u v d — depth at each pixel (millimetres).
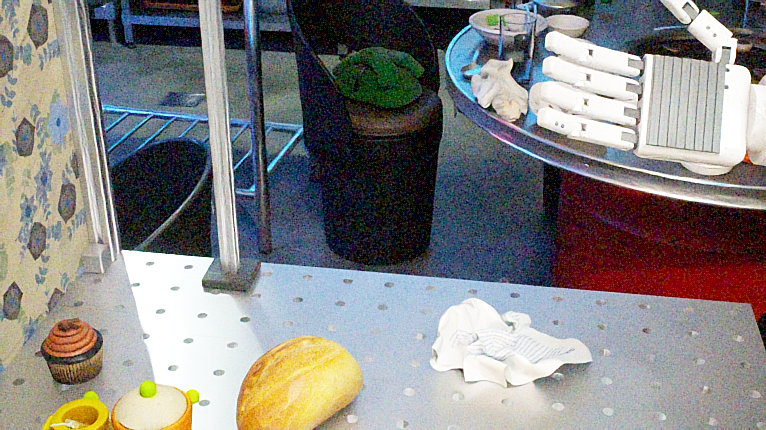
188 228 1456
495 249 2681
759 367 1057
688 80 748
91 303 1159
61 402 997
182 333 1107
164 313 1142
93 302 1161
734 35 2130
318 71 2319
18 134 1037
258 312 1146
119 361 1059
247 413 915
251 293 1182
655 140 740
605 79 749
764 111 731
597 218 1916
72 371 1012
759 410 993
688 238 1809
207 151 1558
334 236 2624
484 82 1729
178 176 1687
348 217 2547
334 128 2384
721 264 1818
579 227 1988
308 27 2528
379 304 1163
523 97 1764
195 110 3551
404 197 2508
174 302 1163
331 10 2581
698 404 1002
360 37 2646
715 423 982
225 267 1197
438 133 2498
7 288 1038
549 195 2811
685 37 2095
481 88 1729
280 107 3581
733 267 1820
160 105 3592
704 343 1097
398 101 2408
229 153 1135
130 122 3449
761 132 735
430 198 2604
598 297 1180
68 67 1122
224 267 1197
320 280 1210
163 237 1403
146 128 3402
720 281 1835
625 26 2178
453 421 977
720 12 2285
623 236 1884
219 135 1117
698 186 1485
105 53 4105
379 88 2388
